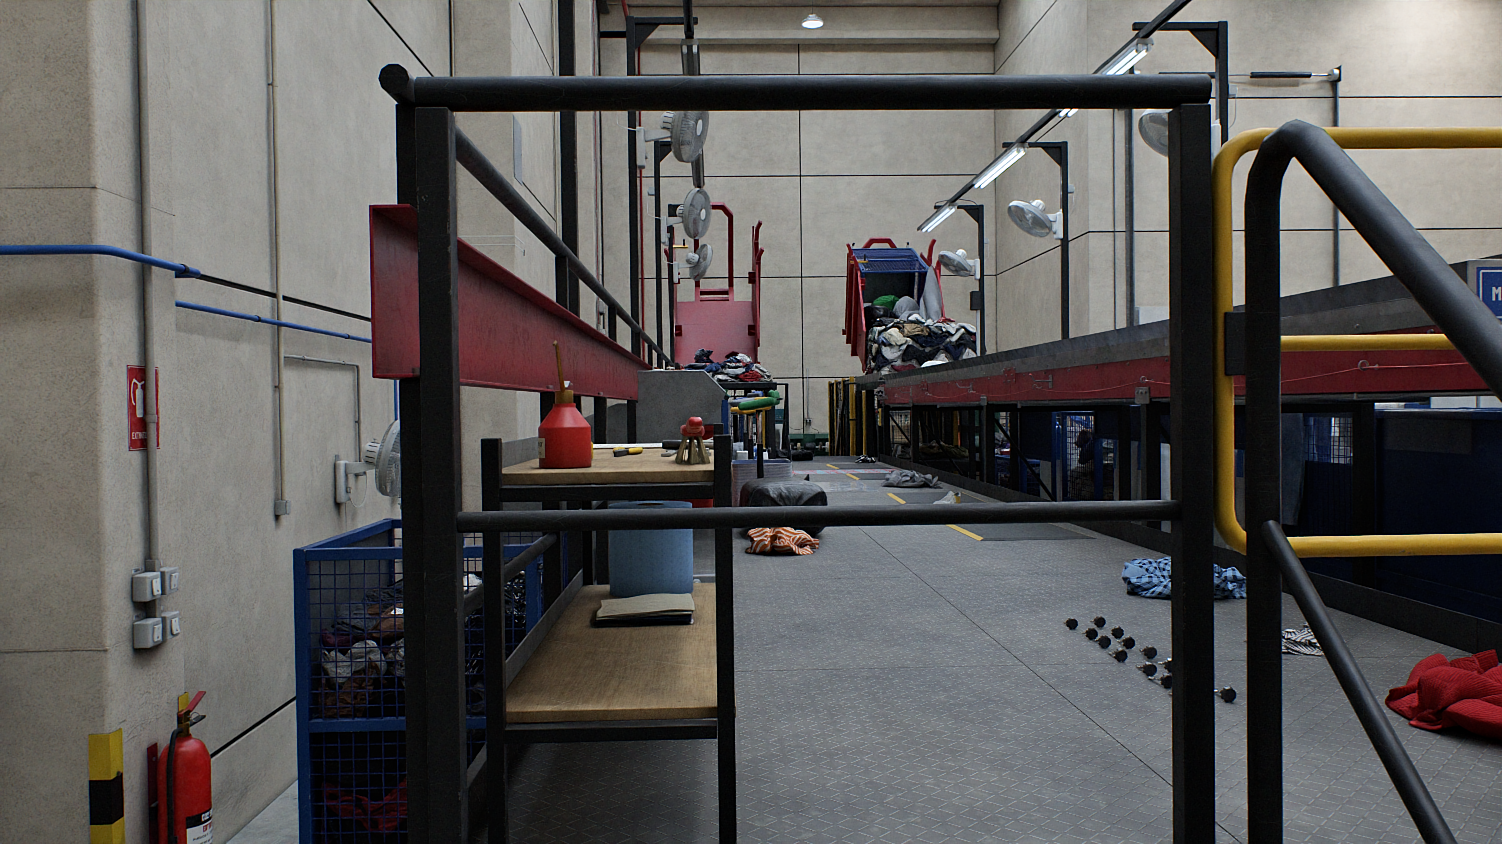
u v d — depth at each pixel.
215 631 4.552
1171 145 1.371
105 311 2.871
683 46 6.564
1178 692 1.374
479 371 1.888
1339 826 1.738
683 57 6.699
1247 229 1.255
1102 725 2.299
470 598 1.597
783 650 3.049
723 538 1.519
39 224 2.832
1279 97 16.326
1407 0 16.355
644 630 2.085
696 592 2.506
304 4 5.658
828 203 21.412
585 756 2.141
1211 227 1.348
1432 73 16.387
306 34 5.680
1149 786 1.931
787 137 21.362
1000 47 21.011
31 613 2.849
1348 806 1.823
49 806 2.859
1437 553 1.377
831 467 12.122
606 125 20.823
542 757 2.139
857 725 2.324
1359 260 16.400
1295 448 6.070
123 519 2.944
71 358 2.841
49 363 2.839
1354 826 1.738
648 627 2.113
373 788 3.588
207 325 4.519
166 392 3.185
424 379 1.318
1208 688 1.358
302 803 3.572
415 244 1.491
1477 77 16.412
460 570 1.346
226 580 4.661
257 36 5.062
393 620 3.743
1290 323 3.788
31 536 2.846
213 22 4.613
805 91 1.328
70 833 2.862
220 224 4.652
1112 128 16.238
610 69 20.807
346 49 6.304
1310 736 2.205
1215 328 1.364
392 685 3.767
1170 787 1.925
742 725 2.335
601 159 20.701
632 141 6.448
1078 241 16.709
